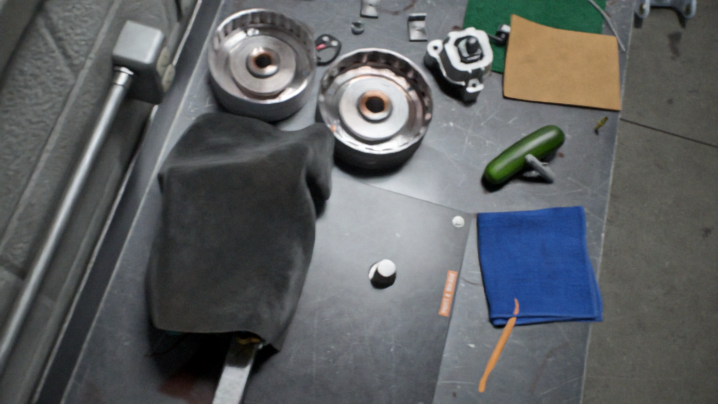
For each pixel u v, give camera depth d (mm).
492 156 1142
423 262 1049
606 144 1175
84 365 958
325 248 1038
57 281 830
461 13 1230
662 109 2263
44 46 640
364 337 1001
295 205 932
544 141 1105
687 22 2396
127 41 808
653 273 2063
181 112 1102
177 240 864
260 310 880
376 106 1128
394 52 1107
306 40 1109
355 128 1082
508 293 1058
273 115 1092
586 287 1076
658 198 2151
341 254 1038
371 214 1065
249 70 1092
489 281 1054
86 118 780
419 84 1114
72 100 732
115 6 774
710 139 2246
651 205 2139
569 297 1069
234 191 898
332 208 1061
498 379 1019
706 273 2084
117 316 985
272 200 920
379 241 1052
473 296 1057
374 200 1074
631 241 2090
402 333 1009
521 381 1022
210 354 982
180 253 872
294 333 991
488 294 1050
